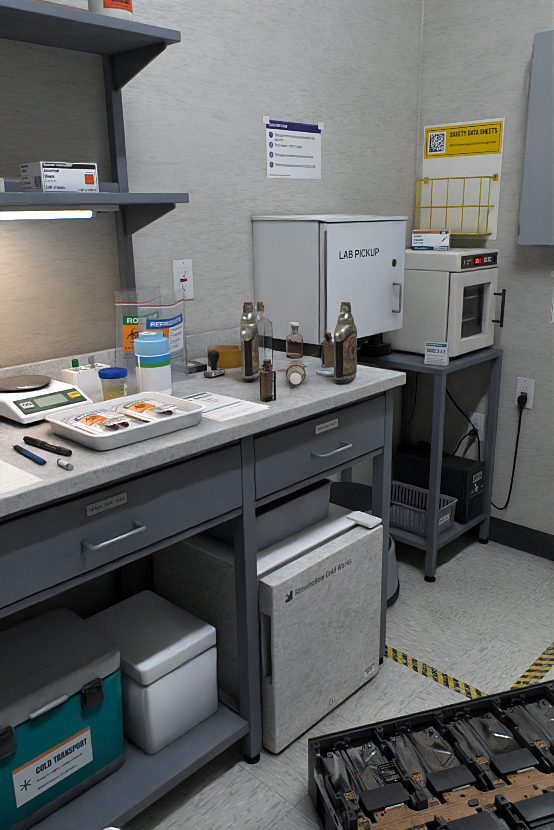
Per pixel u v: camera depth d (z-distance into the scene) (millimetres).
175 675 1584
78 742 1443
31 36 1465
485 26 2433
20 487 1110
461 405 2828
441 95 2599
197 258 2025
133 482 1288
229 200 2073
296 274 2075
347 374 1724
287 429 1579
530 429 2644
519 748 1578
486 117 2500
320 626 1769
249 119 2071
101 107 1719
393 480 2845
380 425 1853
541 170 2312
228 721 1686
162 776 1525
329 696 1862
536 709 1699
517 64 2386
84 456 1247
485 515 2780
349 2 2288
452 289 2367
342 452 1750
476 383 2759
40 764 1384
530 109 2294
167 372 1623
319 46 2226
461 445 2869
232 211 2089
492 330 2603
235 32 1974
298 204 2290
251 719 1683
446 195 2671
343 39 2300
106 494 1249
